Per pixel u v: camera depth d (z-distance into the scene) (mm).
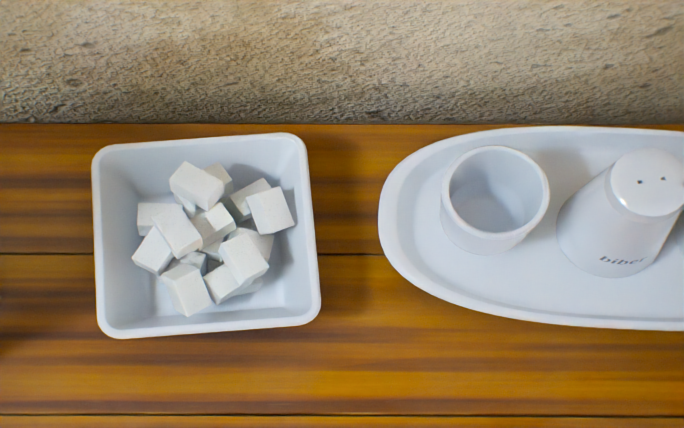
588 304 532
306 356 531
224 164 532
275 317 499
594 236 505
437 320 535
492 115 611
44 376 528
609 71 557
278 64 550
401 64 550
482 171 521
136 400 525
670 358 530
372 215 549
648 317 528
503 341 533
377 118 615
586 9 496
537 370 529
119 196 529
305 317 498
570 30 516
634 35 520
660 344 532
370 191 552
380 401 525
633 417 524
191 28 514
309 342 532
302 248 512
